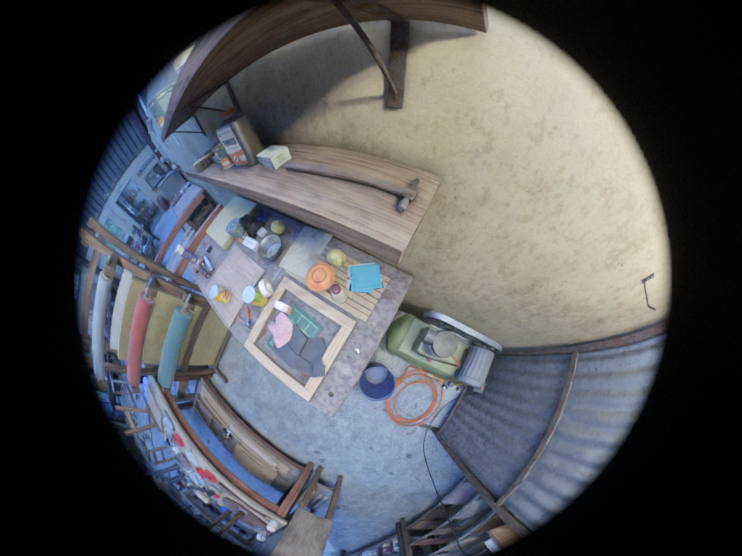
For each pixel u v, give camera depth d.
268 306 0.671
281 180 0.284
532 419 0.368
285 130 0.320
